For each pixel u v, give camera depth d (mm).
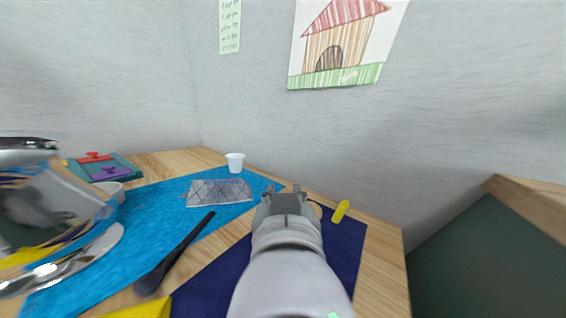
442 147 244
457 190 251
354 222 320
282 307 74
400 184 300
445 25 200
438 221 283
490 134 209
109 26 436
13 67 358
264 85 423
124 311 146
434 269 245
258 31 375
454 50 203
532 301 128
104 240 212
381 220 336
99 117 498
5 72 354
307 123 381
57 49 391
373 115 287
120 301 162
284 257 96
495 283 159
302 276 86
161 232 248
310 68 326
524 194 167
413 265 299
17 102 380
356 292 191
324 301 75
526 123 189
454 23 195
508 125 198
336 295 78
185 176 448
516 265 151
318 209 341
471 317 163
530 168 199
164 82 589
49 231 144
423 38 216
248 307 74
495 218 196
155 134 642
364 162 328
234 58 458
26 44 358
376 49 249
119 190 291
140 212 288
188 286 180
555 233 128
